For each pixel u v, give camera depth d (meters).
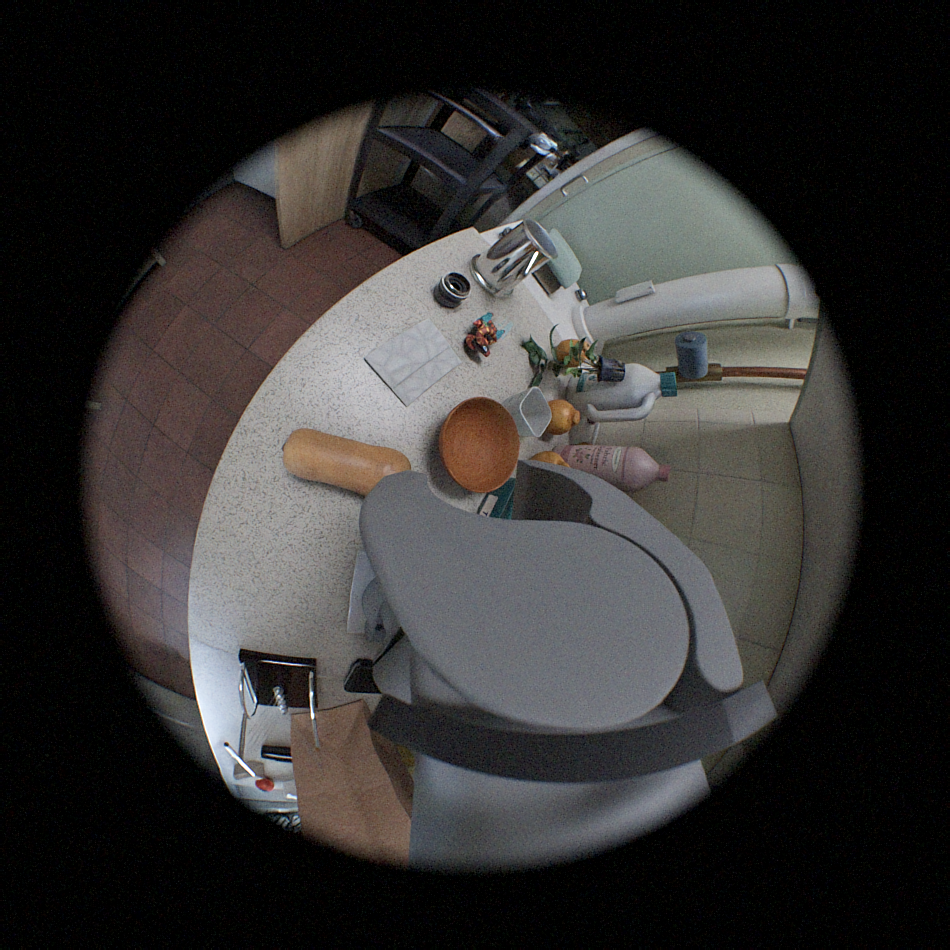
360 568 0.210
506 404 0.288
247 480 0.134
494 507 0.287
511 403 0.276
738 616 0.118
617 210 0.203
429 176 0.602
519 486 0.118
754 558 0.133
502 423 0.272
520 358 0.326
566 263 0.313
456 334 0.249
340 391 0.181
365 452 0.170
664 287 0.246
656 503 0.331
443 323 0.234
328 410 0.178
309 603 0.180
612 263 0.392
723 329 0.260
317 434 0.149
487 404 0.246
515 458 0.276
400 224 0.592
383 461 0.175
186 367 0.303
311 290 0.603
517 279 0.203
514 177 0.372
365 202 0.423
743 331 0.198
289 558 0.166
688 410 0.331
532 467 0.095
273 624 0.148
